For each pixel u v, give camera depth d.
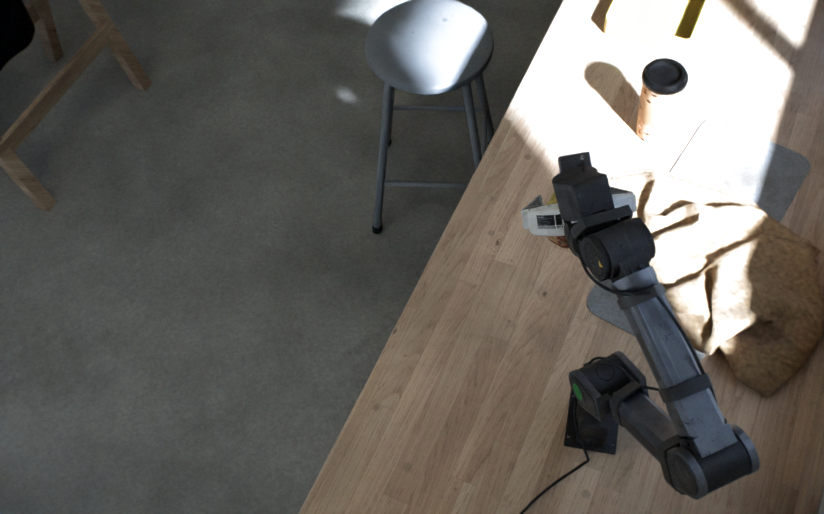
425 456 1.425
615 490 1.381
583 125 1.780
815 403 1.443
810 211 1.644
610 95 1.819
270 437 2.412
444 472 1.409
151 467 2.382
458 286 1.592
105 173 2.935
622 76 1.846
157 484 2.355
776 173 1.691
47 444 2.430
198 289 2.676
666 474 1.117
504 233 1.649
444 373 1.502
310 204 2.828
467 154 2.908
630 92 1.821
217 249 2.751
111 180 2.918
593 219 1.119
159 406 2.476
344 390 2.477
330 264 2.703
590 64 1.868
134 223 2.820
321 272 2.689
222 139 2.991
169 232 2.794
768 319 1.475
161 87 3.134
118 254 2.759
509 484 1.394
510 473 1.404
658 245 1.570
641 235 1.087
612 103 1.807
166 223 2.814
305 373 2.510
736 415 1.438
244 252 2.741
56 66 3.214
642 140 1.752
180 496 2.335
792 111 1.775
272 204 2.835
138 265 2.733
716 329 1.459
